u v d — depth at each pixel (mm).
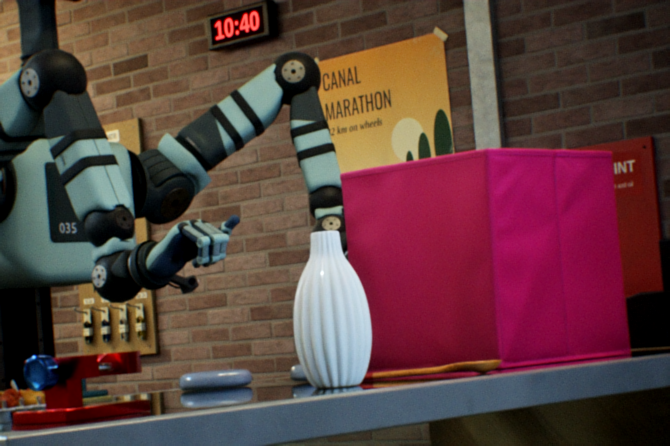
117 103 6713
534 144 5330
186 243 2245
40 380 1662
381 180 2323
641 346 2643
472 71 5461
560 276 2274
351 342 1959
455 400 1873
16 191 2610
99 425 1523
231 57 6260
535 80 5321
